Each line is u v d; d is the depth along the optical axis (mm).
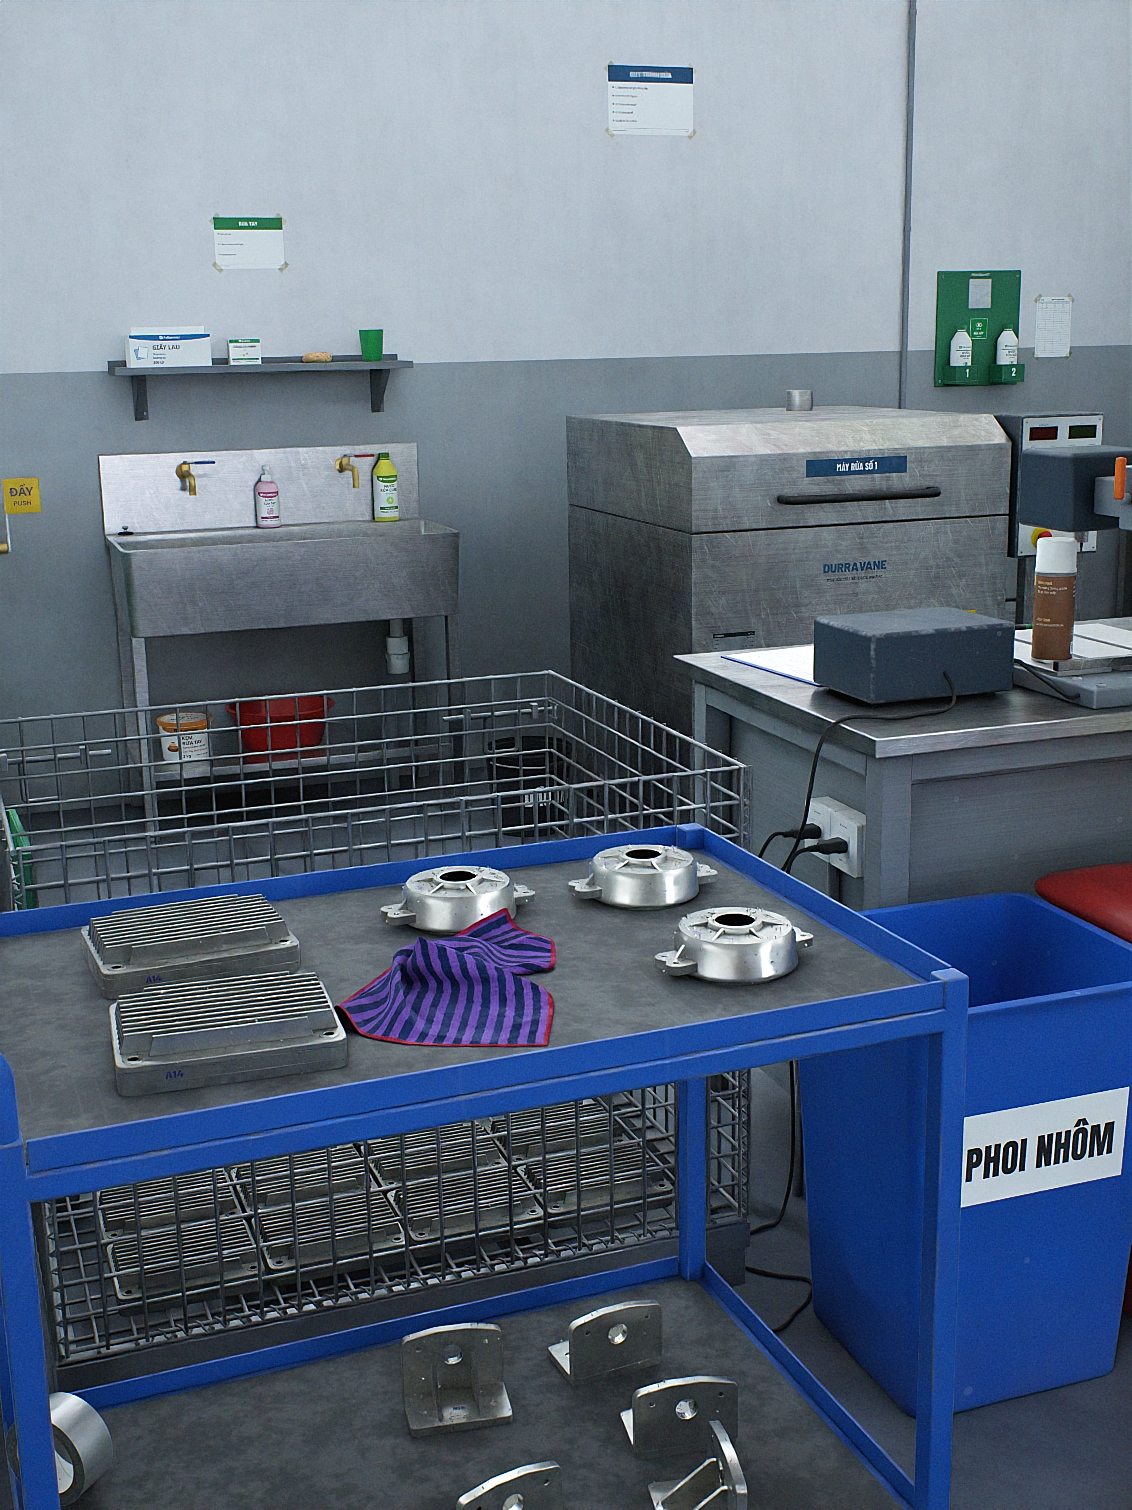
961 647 2750
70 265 5177
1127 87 6225
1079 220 6275
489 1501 1781
